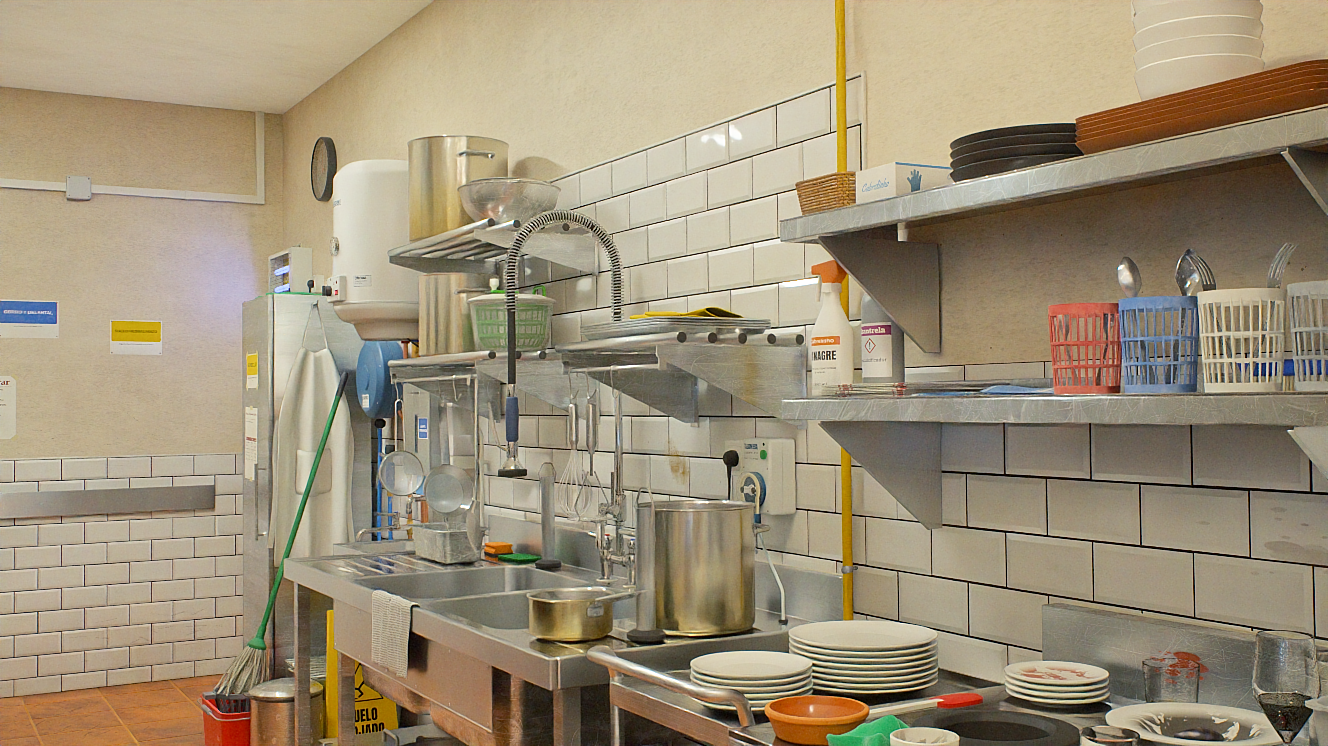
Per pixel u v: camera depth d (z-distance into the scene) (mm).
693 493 3371
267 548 5254
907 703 2105
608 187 3775
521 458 4288
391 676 3301
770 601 3043
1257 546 1979
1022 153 2023
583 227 3535
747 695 2175
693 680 2246
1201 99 1726
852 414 2346
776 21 3075
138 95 6501
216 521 6728
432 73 5030
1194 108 1736
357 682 4912
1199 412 1724
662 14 3530
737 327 2918
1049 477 2341
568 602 2664
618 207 3724
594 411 3057
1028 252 2391
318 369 5335
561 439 4033
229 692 4979
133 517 6528
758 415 3125
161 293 6629
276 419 5270
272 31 5414
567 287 4002
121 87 6335
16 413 6285
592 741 2927
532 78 4245
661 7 3535
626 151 3700
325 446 5346
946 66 2578
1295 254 1936
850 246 2475
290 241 6810
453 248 4230
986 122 2484
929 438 2559
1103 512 2231
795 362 2955
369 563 4045
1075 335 2295
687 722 2161
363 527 5436
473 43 4677
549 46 4136
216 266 6767
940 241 2591
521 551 4243
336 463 5346
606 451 3790
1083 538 2273
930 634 2414
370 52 5683
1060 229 2325
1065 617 2236
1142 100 1866
